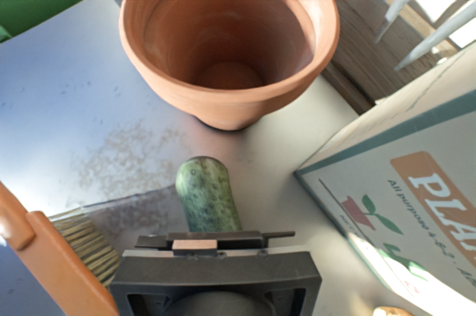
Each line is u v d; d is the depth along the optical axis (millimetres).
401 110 98
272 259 105
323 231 246
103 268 200
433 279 136
